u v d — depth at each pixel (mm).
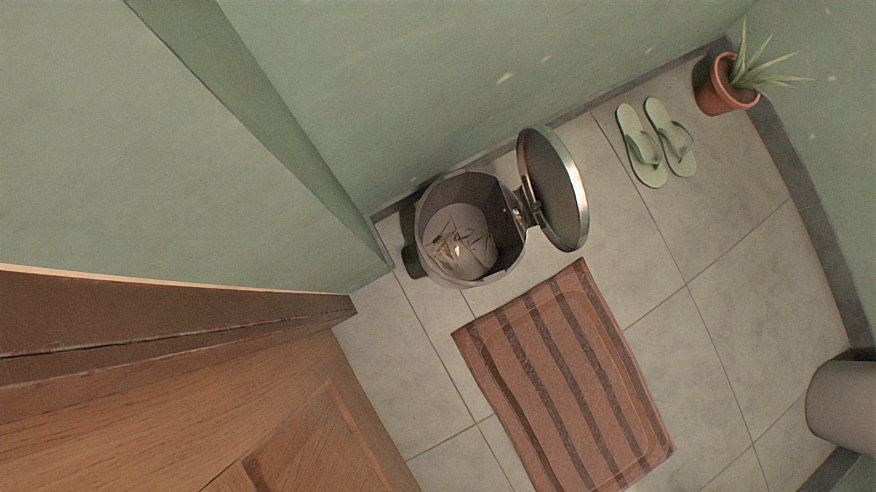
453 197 870
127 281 205
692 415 931
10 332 111
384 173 715
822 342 960
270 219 249
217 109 126
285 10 257
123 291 196
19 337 115
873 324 857
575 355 948
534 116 868
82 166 107
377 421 886
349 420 722
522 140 666
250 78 217
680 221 1006
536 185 699
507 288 976
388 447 847
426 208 780
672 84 1066
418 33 370
